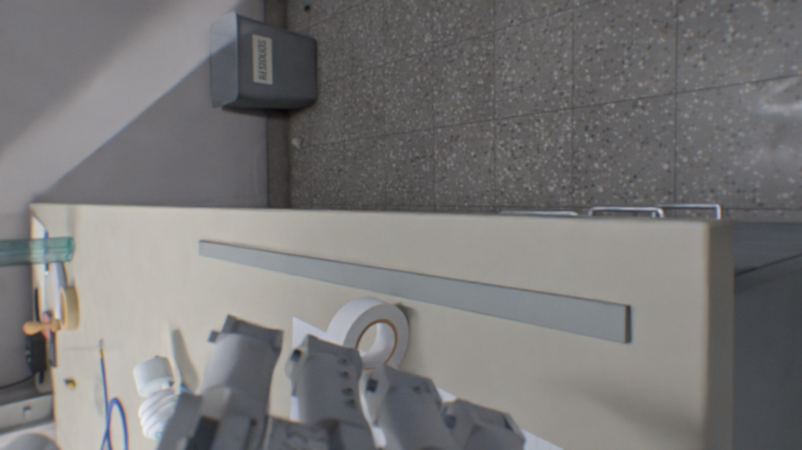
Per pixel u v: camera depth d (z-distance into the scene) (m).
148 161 2.038
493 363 0.314
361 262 0.408
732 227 0.244
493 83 1.531
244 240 0.561
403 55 1.817
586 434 0.270
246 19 1.999
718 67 1.095
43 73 1.813
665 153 1.179
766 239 0.595
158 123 2.059
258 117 2.332
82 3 1.884
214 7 2.194
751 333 0.297
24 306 1.791
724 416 0.242
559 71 1.370
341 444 0.089
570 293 0.274
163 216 0.757
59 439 1.483
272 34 2.074
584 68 1.317
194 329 0.679
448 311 0.340
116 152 1.965
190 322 0.689
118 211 0.940
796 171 1.002
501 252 0.307
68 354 1.343
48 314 1.485
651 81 1.197
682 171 1.153
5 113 1.747
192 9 2.136
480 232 0.318
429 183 1.741
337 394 0.107
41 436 0.096
